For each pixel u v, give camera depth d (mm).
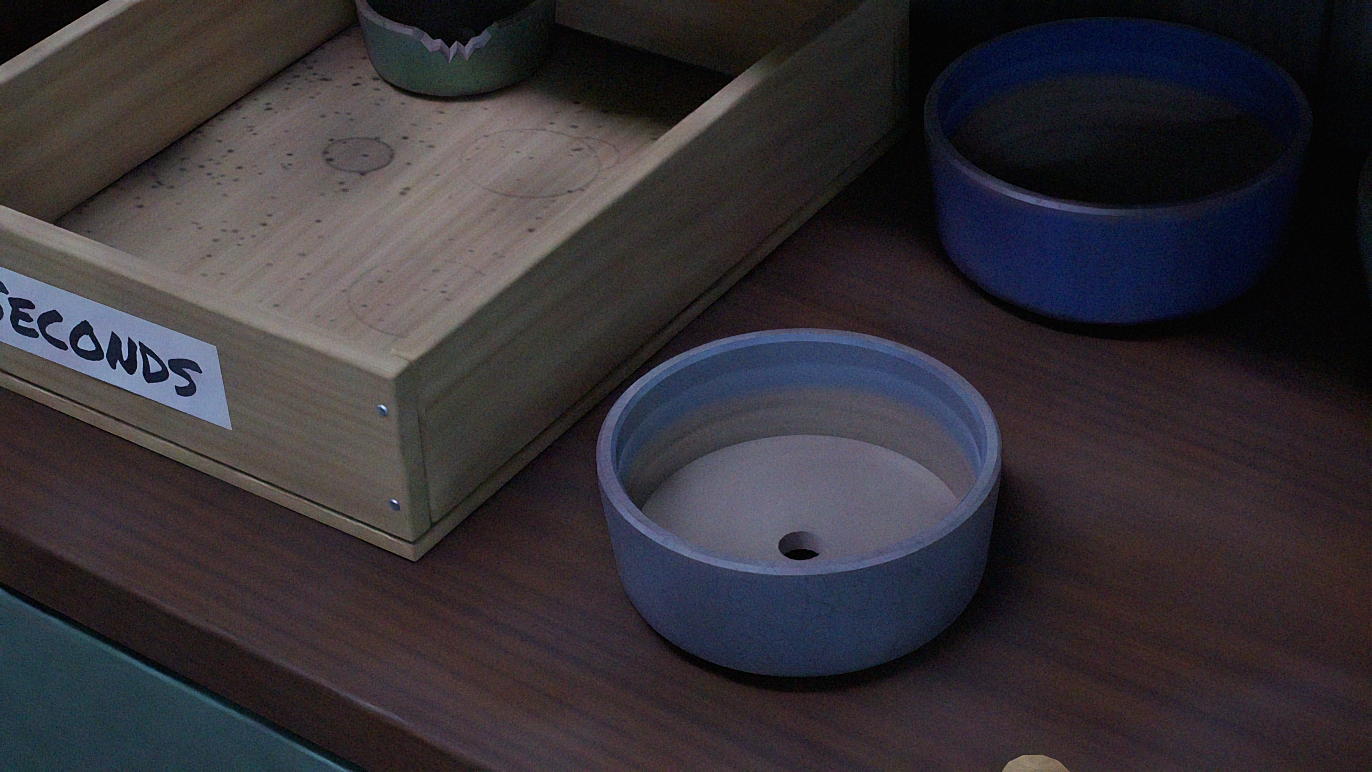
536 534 758
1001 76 868
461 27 950
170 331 759
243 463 772
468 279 846
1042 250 801
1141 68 875
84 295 774
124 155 897
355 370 722
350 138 913
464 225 870
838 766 683
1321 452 772
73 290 776
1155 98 878
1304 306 827
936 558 687
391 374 717
